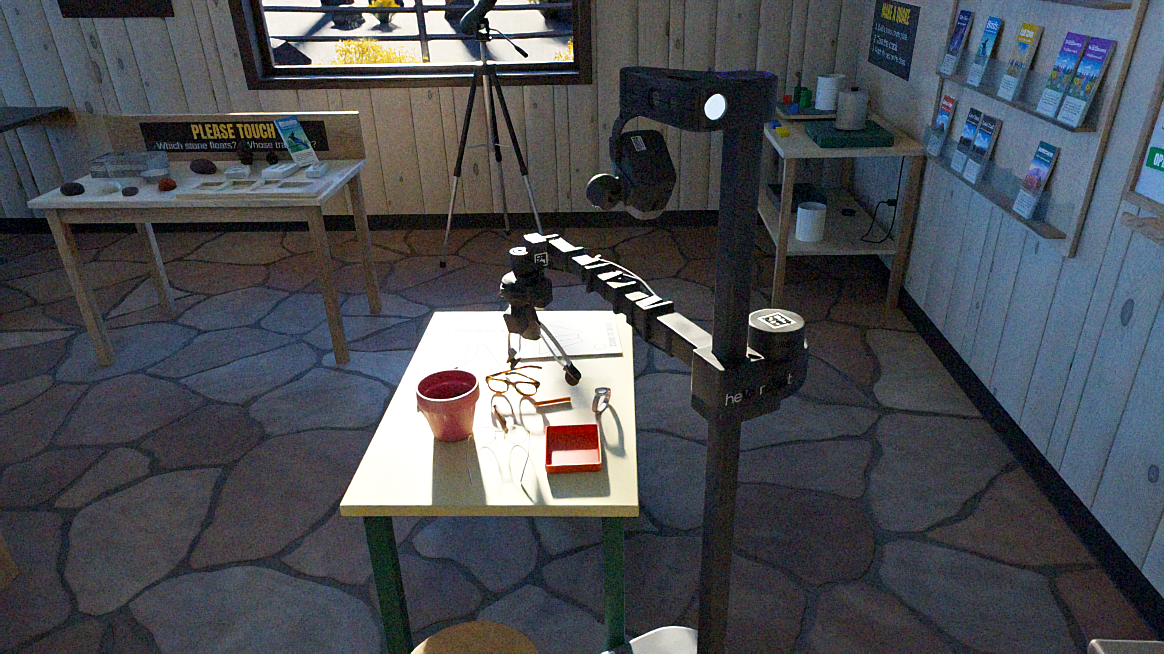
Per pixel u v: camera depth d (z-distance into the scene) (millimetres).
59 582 2174
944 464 2525
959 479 2455
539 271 1618
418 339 3429
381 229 4740
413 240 4568
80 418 2925
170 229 4797
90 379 3187
